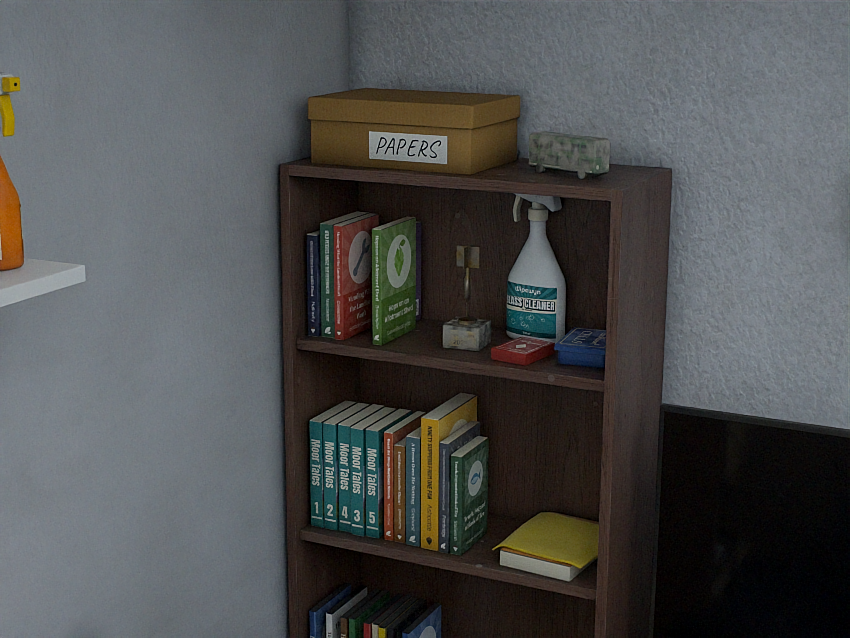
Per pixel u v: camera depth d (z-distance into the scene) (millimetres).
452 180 2215
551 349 2327
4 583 1869
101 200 1963
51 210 1872
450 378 2567
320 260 2406
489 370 2272
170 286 2132
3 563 1863
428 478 2397
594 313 2414
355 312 2440
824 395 2289
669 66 2285
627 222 2132
